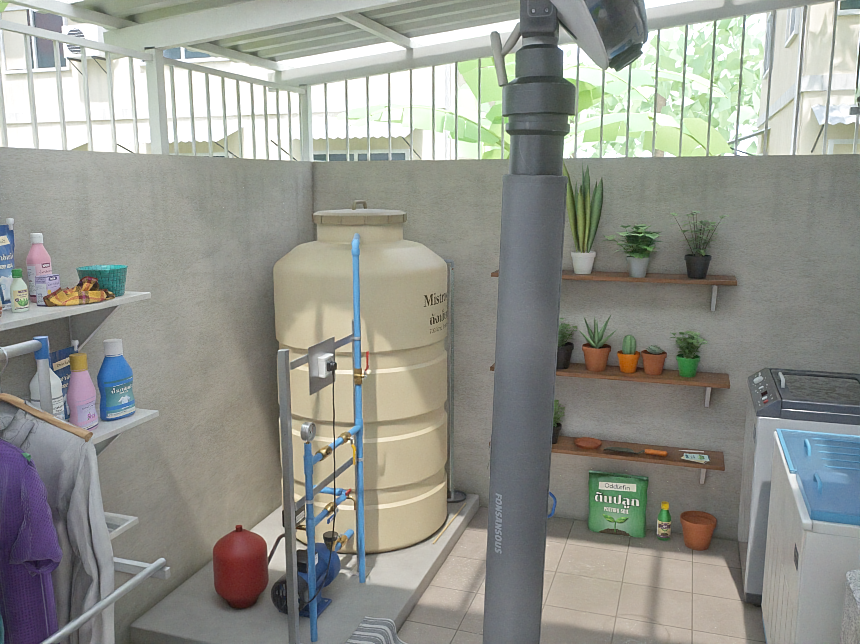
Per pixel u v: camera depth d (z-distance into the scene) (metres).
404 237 4.210
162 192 3.108
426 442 3.646
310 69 4.258
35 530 1.465
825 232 3.546
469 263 4.116
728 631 3.128
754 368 3.744
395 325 3.443
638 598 3.377
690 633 3.115
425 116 5.374
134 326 2.993
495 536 0.671
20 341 2.483
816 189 3.528
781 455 2.761
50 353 2.523
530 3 0.580
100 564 1.625
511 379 0.639
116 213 2.866
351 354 3.438
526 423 0.642
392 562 3.541
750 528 3.234
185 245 3.268
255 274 3.809
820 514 2.211
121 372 2.624
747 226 3.647
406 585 3.339
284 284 3.527
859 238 3.505
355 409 3.314
